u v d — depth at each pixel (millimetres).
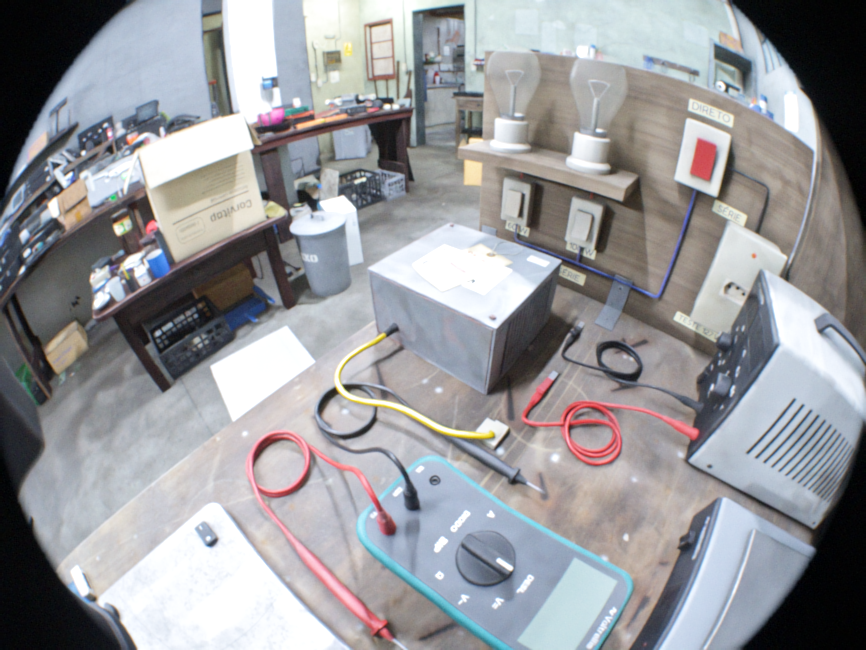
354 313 1800
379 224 2627
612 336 388
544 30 2721
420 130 4705
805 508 149
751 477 199
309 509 247
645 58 2252
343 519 242
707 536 161
